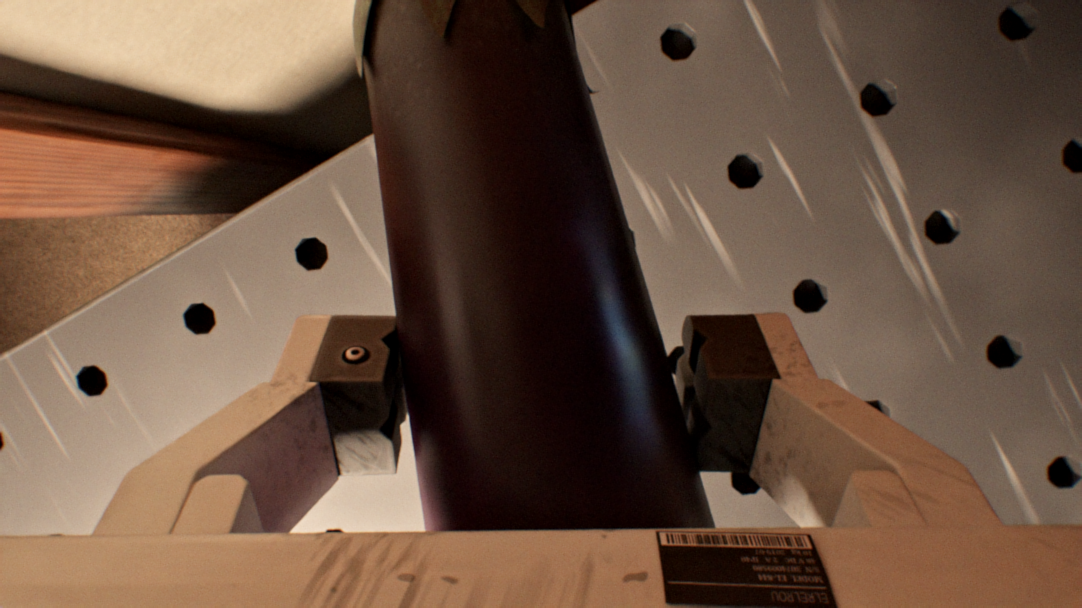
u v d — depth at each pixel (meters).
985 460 0.281
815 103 0.268
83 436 0.301
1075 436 0.278
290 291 0.288
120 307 0.293
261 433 0.092
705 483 0.289
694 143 0.272
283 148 0.472
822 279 0.276
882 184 0.270
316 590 0.064
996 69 0.263
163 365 0.295
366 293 0.287
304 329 0.108
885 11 0.262
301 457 0.100
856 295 0.276
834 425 0.093
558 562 0.066
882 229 0.272
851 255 0.274
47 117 0.262
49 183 0.299
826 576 0.065
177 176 0.374
